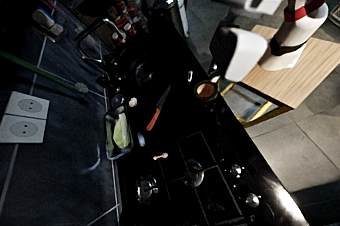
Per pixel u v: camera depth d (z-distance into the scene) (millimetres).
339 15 1086
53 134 368
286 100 495
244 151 371
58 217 297
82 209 349
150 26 787
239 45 162
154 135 509
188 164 410
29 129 316
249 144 372
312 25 357
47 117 375
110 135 546
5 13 401
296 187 881
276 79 535
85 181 391
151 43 842
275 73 544
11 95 315
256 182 337
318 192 834
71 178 359
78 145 423
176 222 349
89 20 983
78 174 381
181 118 488
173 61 608
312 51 517
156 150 447
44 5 583
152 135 513
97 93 645
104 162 489
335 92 971
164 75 599
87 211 358
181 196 389
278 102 519
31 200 270
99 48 901
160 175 437
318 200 823
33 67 341
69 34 656
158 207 405
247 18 1517
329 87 995
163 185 386
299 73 509
